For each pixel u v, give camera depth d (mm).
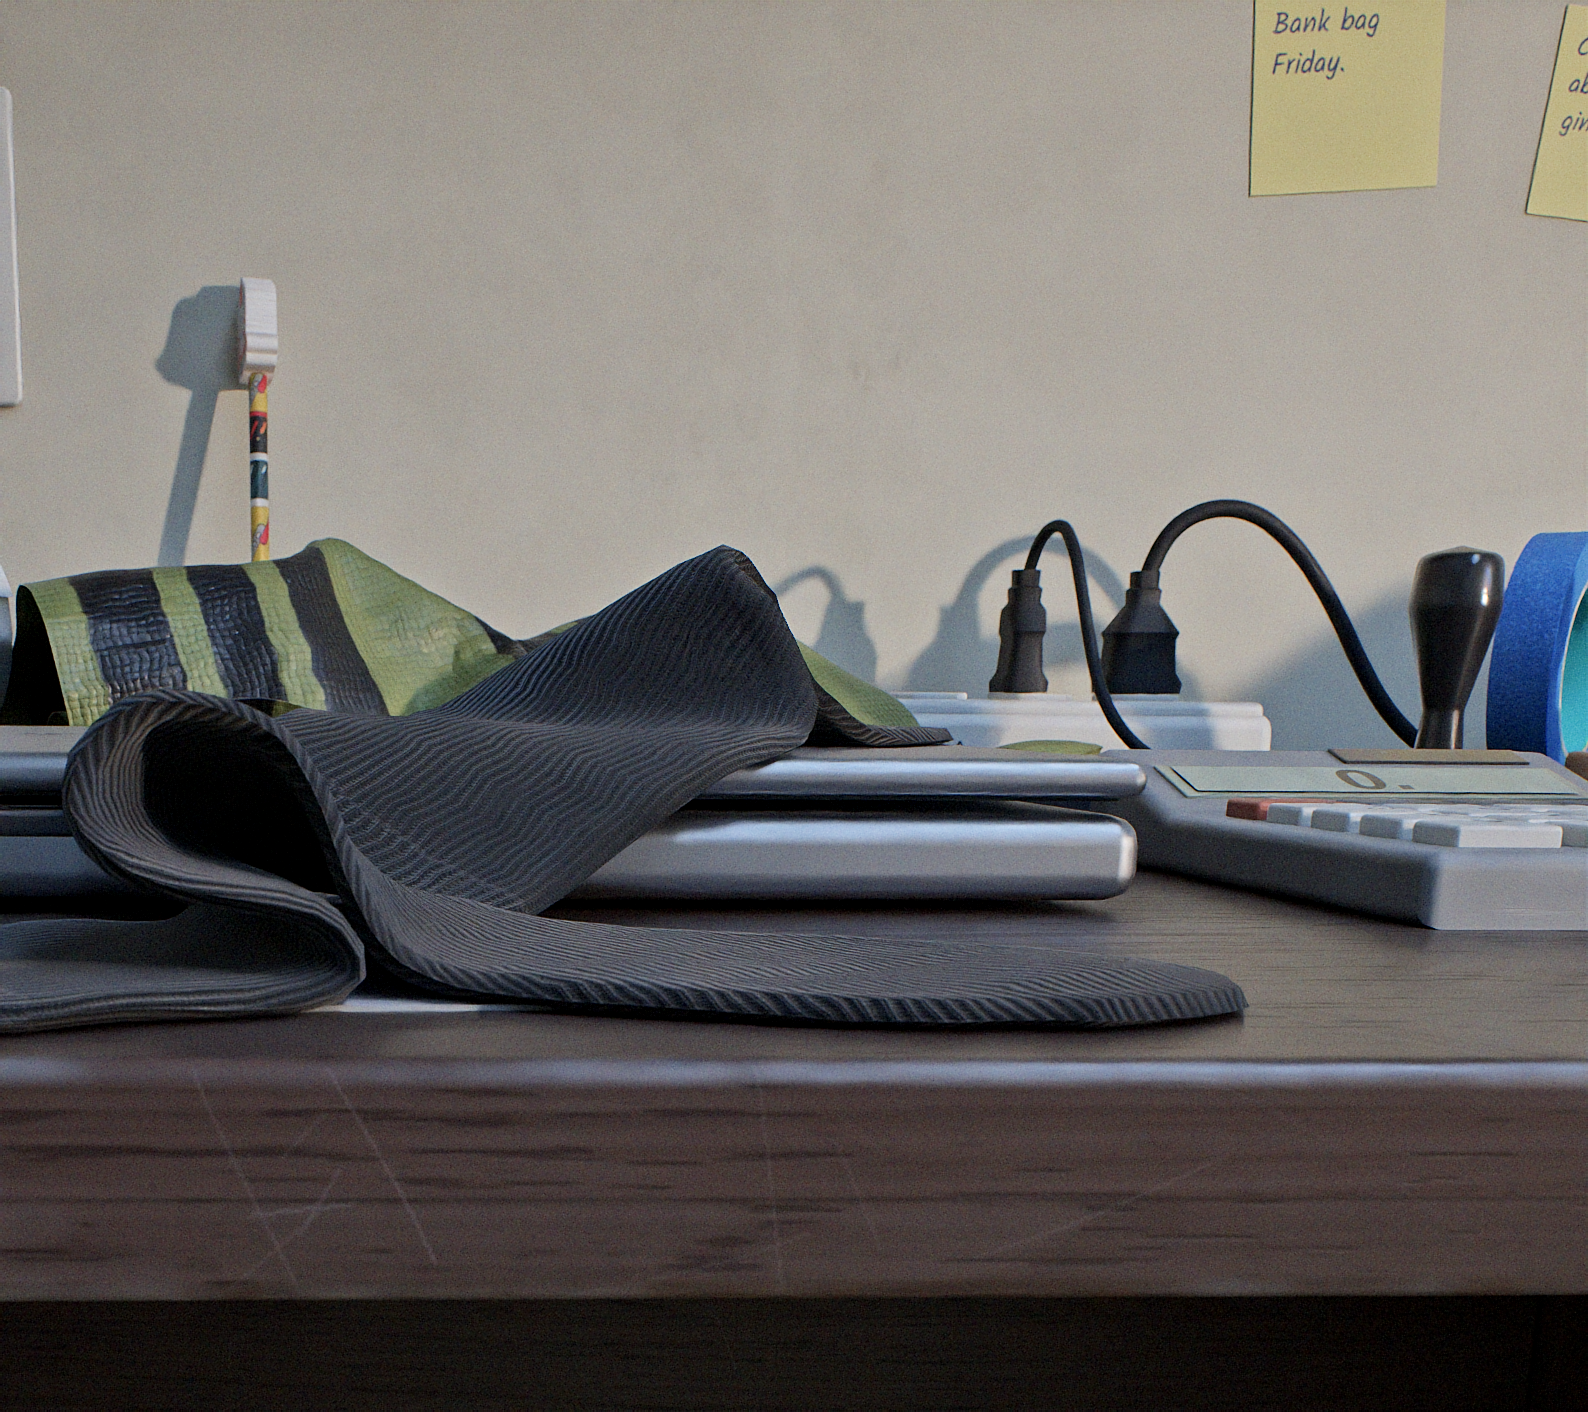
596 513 870
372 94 827
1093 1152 212
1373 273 861
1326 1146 213
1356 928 334
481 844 316
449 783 324
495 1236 211
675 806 321
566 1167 209
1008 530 880
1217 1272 215
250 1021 228
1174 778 449
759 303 853
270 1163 208
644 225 843
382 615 646
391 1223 210
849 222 847
